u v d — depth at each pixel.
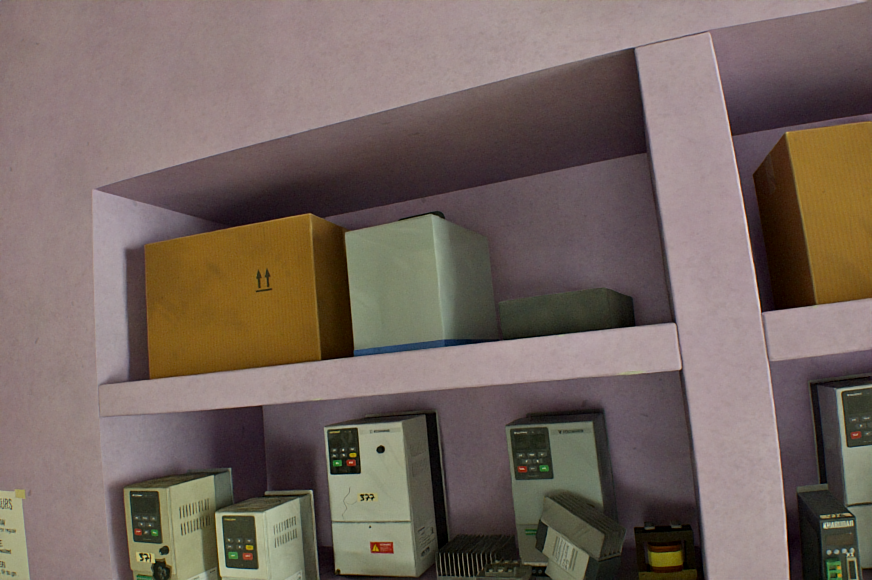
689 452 1.223
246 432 1.514
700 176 0.792
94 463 1.121
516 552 1.294
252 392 1.008
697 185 0.792
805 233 0.810
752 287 0.760
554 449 1.103
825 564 0.700
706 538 0.754
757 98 1.047
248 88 1.061
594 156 1.292
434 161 1.222
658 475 1.240
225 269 1.134
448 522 1.387
